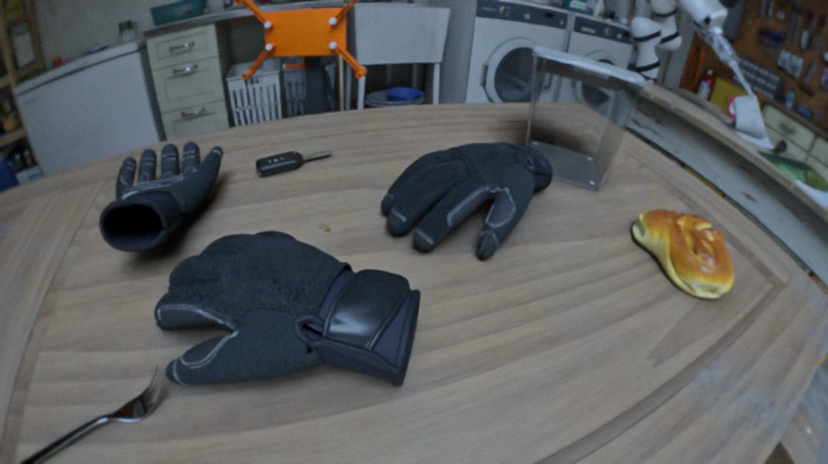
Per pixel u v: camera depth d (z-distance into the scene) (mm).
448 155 401
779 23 1347
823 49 1082
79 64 1211
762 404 207
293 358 213
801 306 300
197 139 549
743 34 1682
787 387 214
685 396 227
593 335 292
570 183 505
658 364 265
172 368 215
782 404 201
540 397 246
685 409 218
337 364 229
